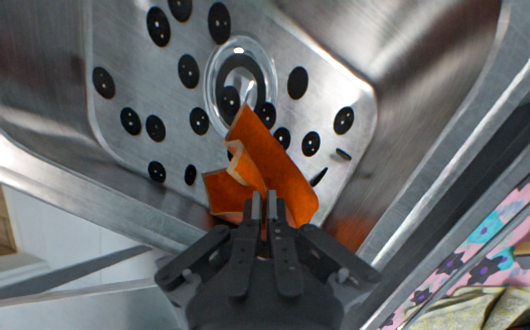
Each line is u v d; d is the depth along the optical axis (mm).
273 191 139
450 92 157
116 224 194
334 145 247
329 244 110
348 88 220
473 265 174
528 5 121
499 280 219
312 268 128
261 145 242
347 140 244
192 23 199
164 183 273
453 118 150
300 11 185
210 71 215
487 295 214
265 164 253
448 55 155
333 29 186
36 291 412
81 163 201
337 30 186
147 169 266
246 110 223
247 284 90
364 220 210
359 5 162
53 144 195
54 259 1058
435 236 207
